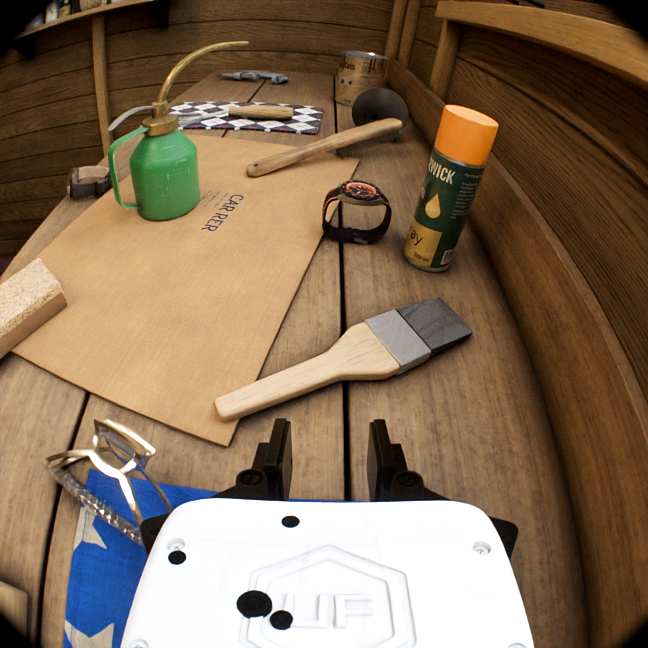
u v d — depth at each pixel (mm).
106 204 404
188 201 387
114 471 177
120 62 956
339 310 332
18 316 244
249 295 325
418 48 866
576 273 268
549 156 356
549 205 366
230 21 904
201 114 617
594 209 288
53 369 248
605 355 219
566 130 316
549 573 193
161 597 68
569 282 266
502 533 113
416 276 375
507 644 55
